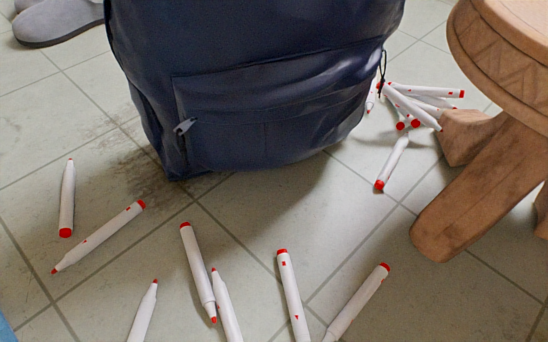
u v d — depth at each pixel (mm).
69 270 424
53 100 608
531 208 505
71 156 533
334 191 511
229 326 376
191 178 516
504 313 412
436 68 707
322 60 350
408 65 710
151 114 451
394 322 401
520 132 383
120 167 524
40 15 683
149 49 317
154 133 474
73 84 636
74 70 662
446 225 421
